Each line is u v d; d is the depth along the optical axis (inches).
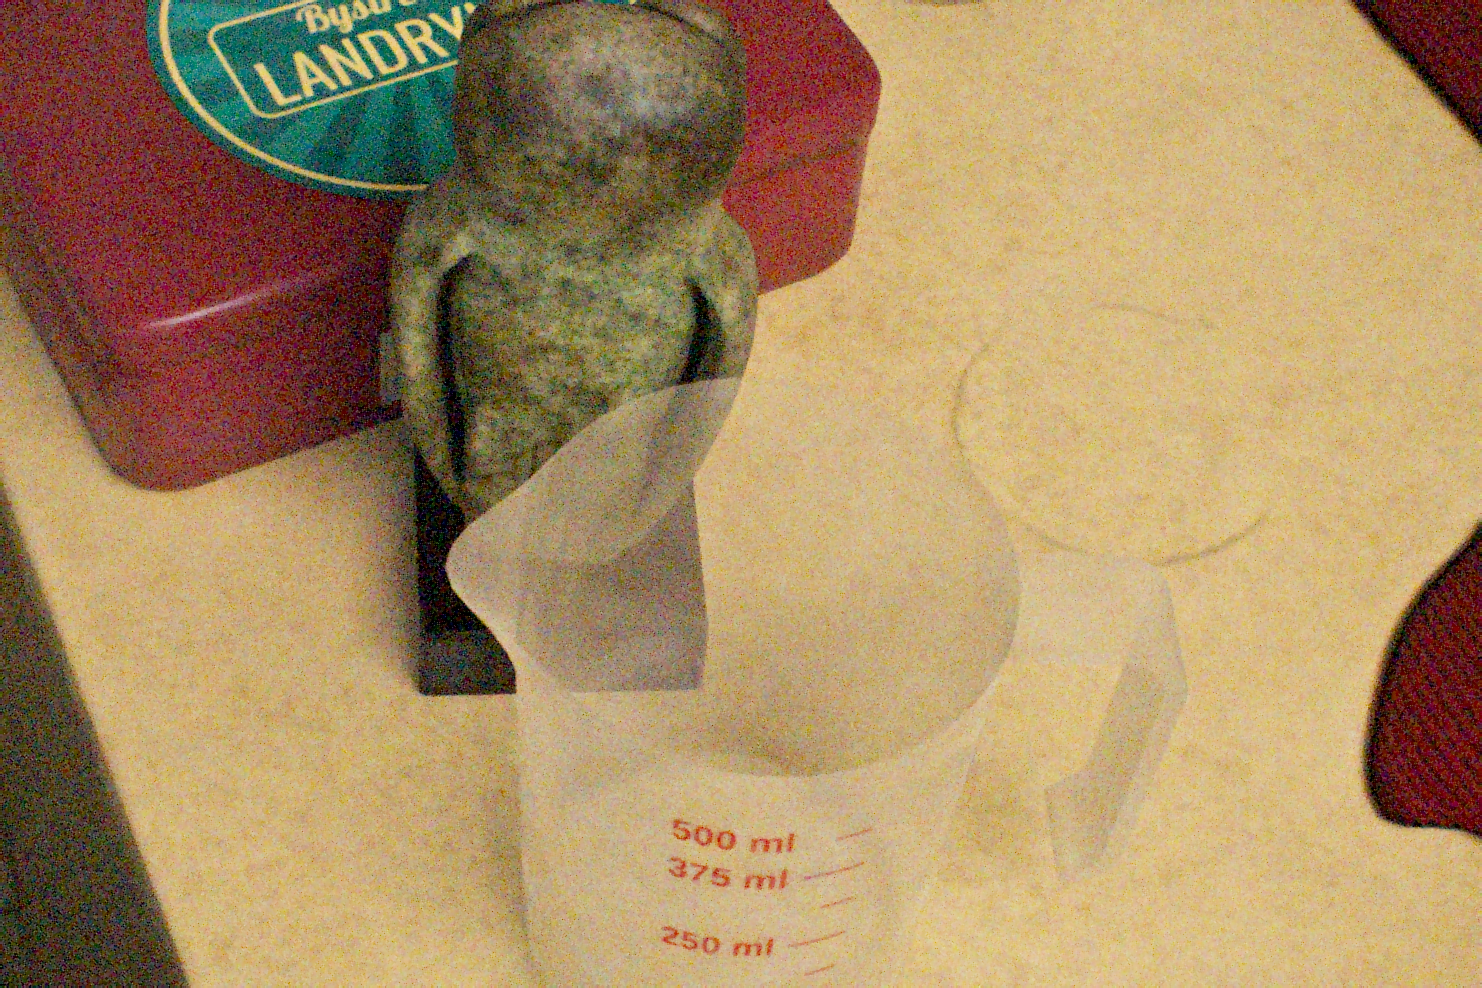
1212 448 28.94
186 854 25.18
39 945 41.72
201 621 26.66
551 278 23.28
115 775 25.65
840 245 29.54
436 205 23.61
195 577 26.95
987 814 26.12
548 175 22.41
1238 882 25.91
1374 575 28.14
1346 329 30.06
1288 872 26.02
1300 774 26.67
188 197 26.56
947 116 31.45
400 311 23.58
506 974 24.74
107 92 27.27
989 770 26.41
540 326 23.59
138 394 26.32
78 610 26.61
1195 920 25.64
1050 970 25.21
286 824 25.44
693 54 22.47
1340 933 25.69
